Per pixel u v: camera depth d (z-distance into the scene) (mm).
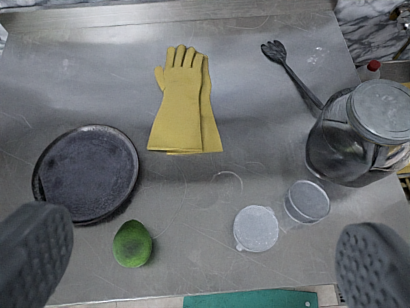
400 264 67
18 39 714
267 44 690
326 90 627
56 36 716
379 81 417
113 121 603
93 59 680
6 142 586
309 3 709
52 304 455
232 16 728
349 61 662
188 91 614
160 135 572
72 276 472
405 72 1023
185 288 461
